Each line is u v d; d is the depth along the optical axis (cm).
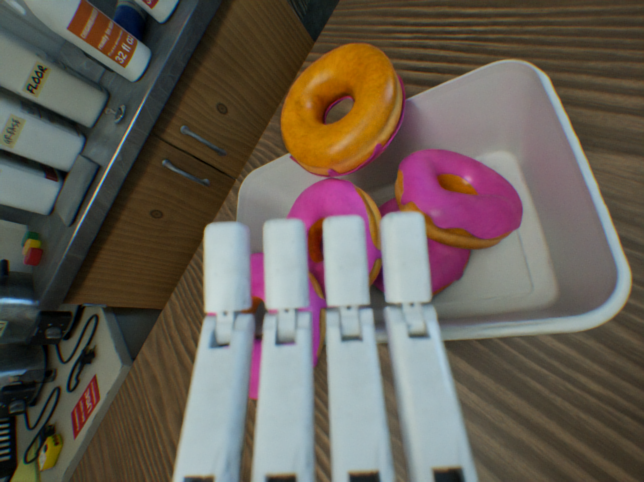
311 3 117.9
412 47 34.8
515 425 20.7
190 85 62.7
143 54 58.2
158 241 74.0
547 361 20.7
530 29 27.6
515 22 28.6
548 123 16.8
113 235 65.7
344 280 8.7
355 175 29.8
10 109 59.3
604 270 13.8
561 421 19.4
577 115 23.6
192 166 71.3
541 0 27.7
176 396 41.7
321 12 122.9
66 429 71.5
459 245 20.4
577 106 23.8
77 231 58.2
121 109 59.9
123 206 64.4
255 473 6.6
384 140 19.0
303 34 75.6
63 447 70.0
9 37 55.2
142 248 71.9
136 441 44.1
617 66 22.9
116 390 66.3
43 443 74.2
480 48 29.9
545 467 19.3
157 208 70.0
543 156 18.8
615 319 19.3
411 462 6.9
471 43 30.6
